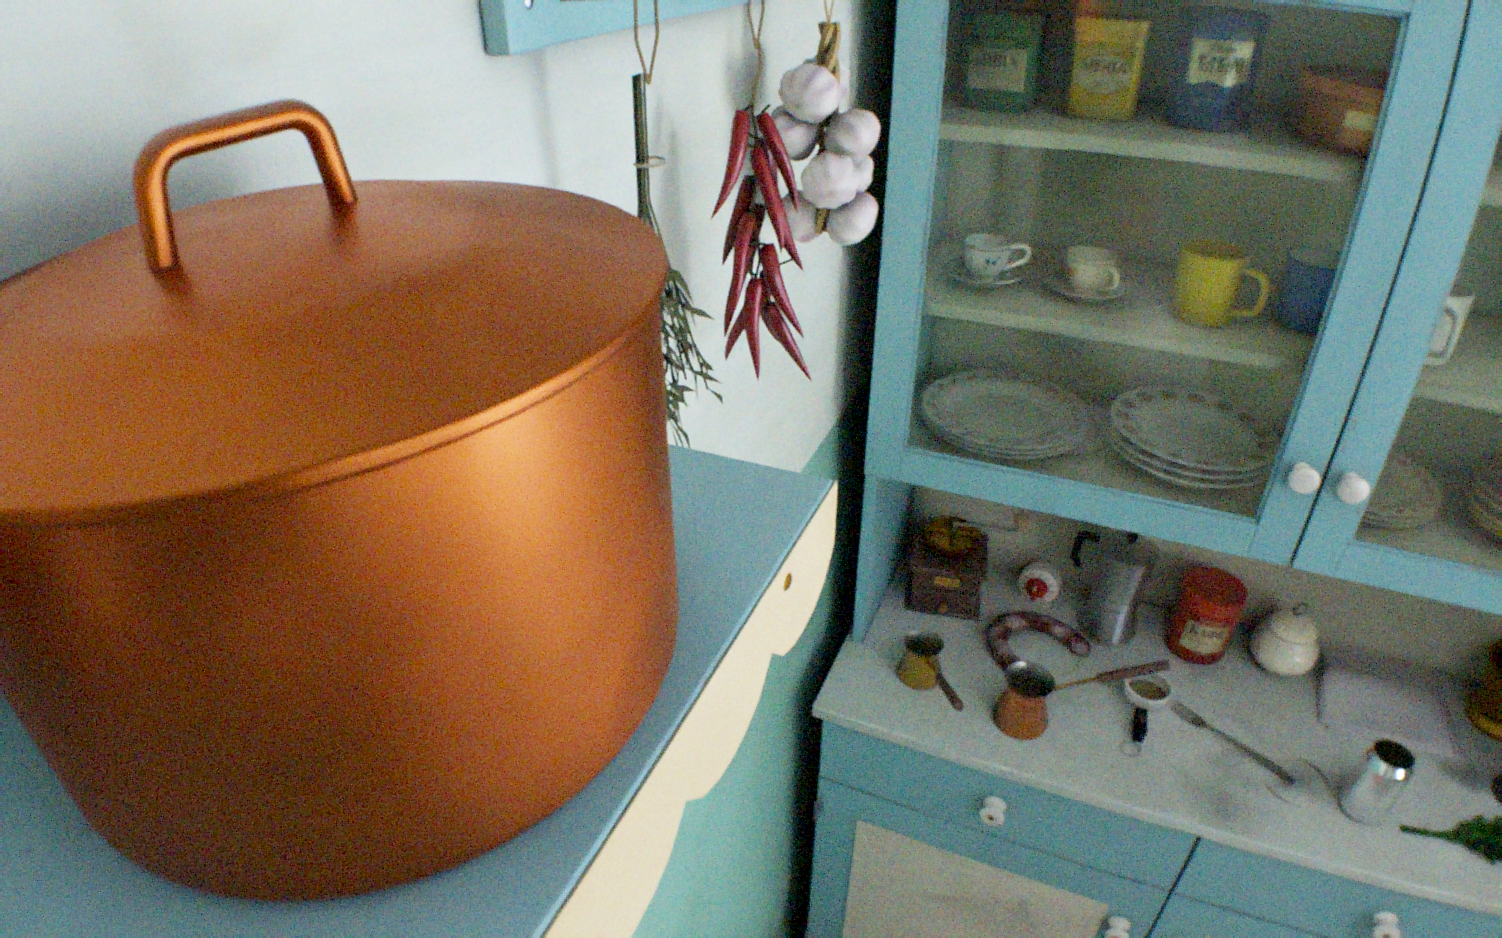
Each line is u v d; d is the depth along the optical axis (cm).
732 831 122.2
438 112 43.6
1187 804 114.6
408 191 25.9
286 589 16.6
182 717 17.7
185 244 21.8
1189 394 124.6
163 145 19.7
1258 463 108.7
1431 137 75.5
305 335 17.8
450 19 42.8
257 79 34.0
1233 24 88.3
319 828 20.1
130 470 15.3
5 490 15.0
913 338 111.3
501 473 18.1
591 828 23.9
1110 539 136.8
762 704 122.1
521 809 22.7
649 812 26.0
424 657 18.8
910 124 98.2
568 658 21.8
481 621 19.3
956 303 110.6
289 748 18.6
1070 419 124.8
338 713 18.5
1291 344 97.7
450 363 17.9
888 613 150.2
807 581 37.1
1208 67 91.6
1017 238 128.7
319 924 21.6
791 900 174.0
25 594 16.1
